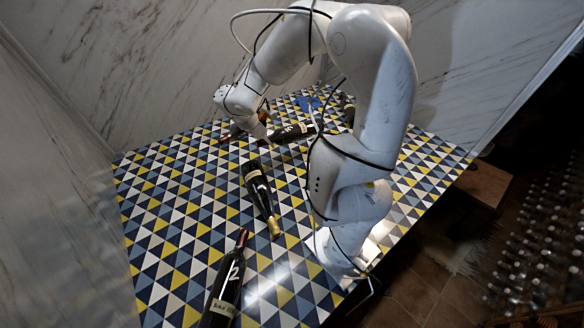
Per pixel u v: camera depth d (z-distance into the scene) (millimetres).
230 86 570
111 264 518
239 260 545
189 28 845
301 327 496
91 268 443
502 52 733
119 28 721
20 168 402
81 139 743
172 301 536
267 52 380
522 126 1580
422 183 818
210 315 453
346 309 1104
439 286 1180
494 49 745
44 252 354
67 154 597
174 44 844
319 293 547
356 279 571
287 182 826
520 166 1642
